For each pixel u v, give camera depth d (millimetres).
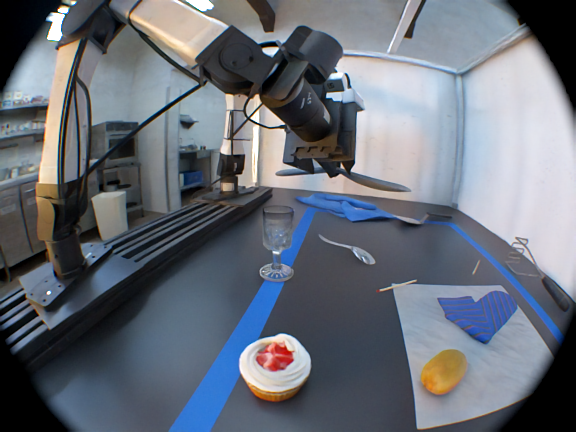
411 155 1031
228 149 698
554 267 266
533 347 135
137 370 173
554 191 288
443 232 637
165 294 320
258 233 599
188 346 228
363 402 161
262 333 265
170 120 2825
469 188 862
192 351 221
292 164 375
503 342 177
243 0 2046
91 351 170
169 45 194
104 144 2066
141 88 2722
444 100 901
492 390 116
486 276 358
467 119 832
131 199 3286
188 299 317
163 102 2689
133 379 159
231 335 257
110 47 2028
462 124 877
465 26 1444
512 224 511
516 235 478
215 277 386
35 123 1198
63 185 180
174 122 2918
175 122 2939
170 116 2805
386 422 132
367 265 445
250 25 2150
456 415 110
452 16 1456
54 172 177
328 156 317
